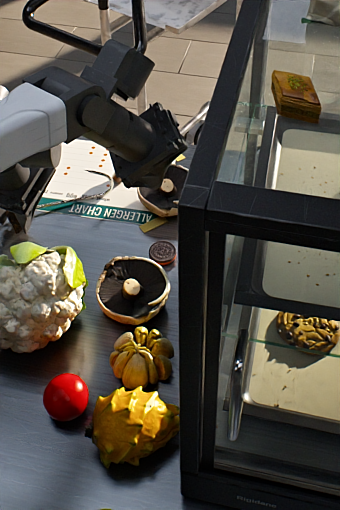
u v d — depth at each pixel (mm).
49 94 720
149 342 948
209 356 634
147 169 887
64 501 809
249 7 767
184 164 1295
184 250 544
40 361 958
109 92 786
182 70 3188
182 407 685
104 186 1244
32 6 1704
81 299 966
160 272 1037
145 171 889
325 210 511
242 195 523
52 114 704
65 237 1146
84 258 1109
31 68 3202
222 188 530
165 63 3236
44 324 901
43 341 926
